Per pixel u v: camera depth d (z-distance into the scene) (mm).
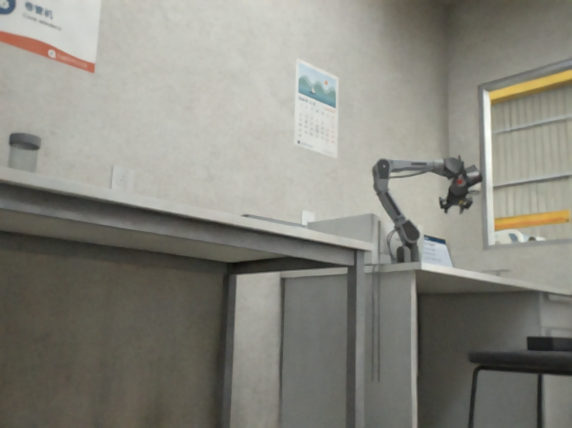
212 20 2552
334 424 2323
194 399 2277
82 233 1802
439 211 3625
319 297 2475
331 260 1864
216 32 2560
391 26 3491
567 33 3366
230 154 2537
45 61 2021
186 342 2281
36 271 1922
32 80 1983
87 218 1324
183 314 2286
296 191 2788
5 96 1916
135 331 2139
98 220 1342
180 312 2278
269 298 2598
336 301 2409
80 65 2105
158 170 2281
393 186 3325
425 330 3209
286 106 2806
